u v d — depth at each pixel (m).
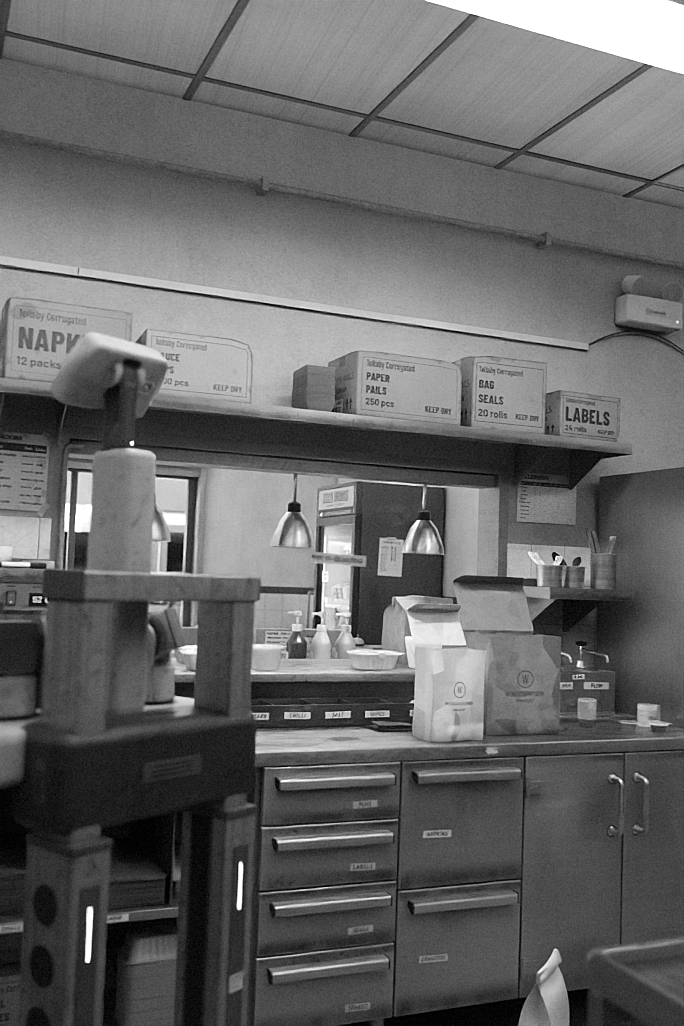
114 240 3.267
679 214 4.185
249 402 3.142
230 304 3.411
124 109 3.298
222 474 8.044
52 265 3.171
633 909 3.101
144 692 1.858
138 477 1.847
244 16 2.862
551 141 3.600
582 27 2.719
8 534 3.103
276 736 2.907
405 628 3.703
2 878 2.488
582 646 3.715
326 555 2.049
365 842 2.727
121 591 1.669
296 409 3.188
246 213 3.447
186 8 2.831
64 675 1.632
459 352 3.750
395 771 2.810
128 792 1.677
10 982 2.498
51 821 1.581
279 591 8.190
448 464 3.710
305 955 2.686
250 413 3.126
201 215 3.384
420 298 3.695
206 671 1.922
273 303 3.453
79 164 3.233
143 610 1.854
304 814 2.700
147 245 3.309
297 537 3.473
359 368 3.289
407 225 3.687
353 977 2.734
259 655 3.297
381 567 6.444
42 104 3.196
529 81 3.172
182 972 1.891
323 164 3.566
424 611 3.098
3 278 3.128
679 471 3.521
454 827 2.873
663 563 3.568
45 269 3.162
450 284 3.747
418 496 6.570
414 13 2.813
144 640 1.855
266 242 3.471
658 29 2.715
